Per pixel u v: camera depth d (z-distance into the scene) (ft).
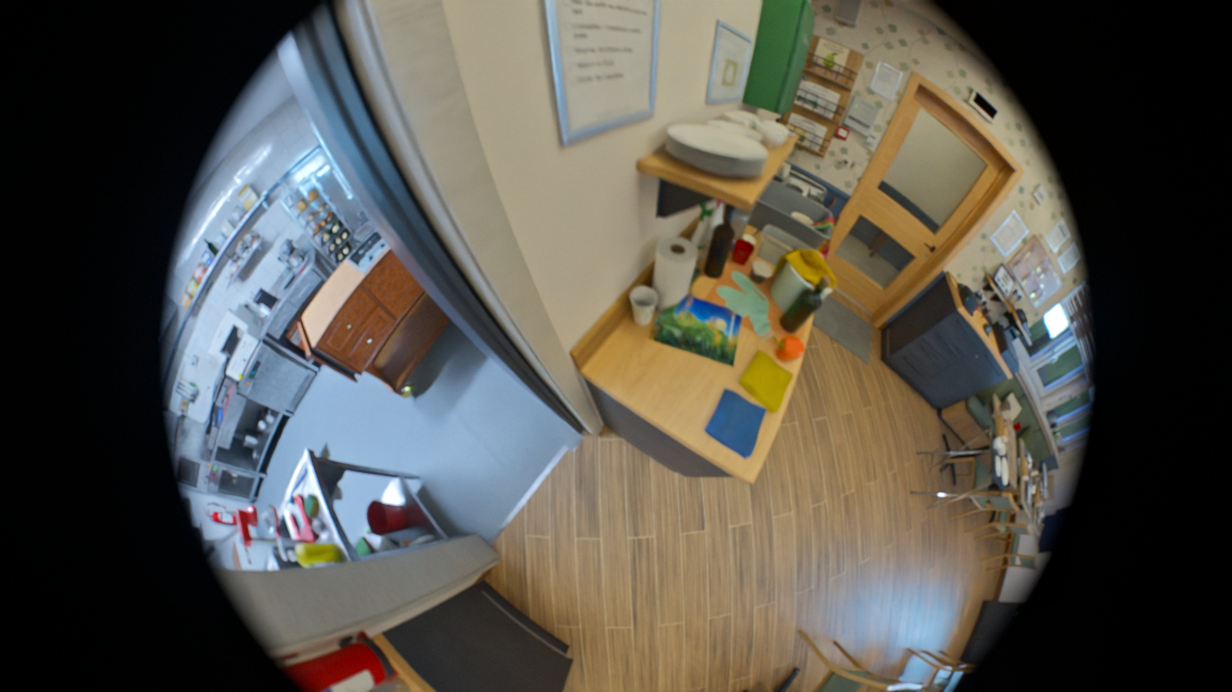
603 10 0.445
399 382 4.747
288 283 3.588
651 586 3.601
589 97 0.782
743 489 4.417
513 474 4.547
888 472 4.210
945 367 3.805
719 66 1.219
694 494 4.419
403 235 0.737
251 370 2.527
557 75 0.592
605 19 0.489
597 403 3.469
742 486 4.446
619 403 2.609
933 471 3.942
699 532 4.074
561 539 4.011
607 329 2.405
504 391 5.343
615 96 0.873
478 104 0.499
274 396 3.538
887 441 4.588
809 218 3.431
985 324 2.366
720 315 2.671
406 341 5.263
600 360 2.434
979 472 2.407
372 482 4.094
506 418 5.069
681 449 2.588
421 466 4.452
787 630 2.830
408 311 5.658
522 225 1.013
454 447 4.719
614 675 2.591
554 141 0.845
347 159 0.370
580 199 1.216
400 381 4.759
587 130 0.903
